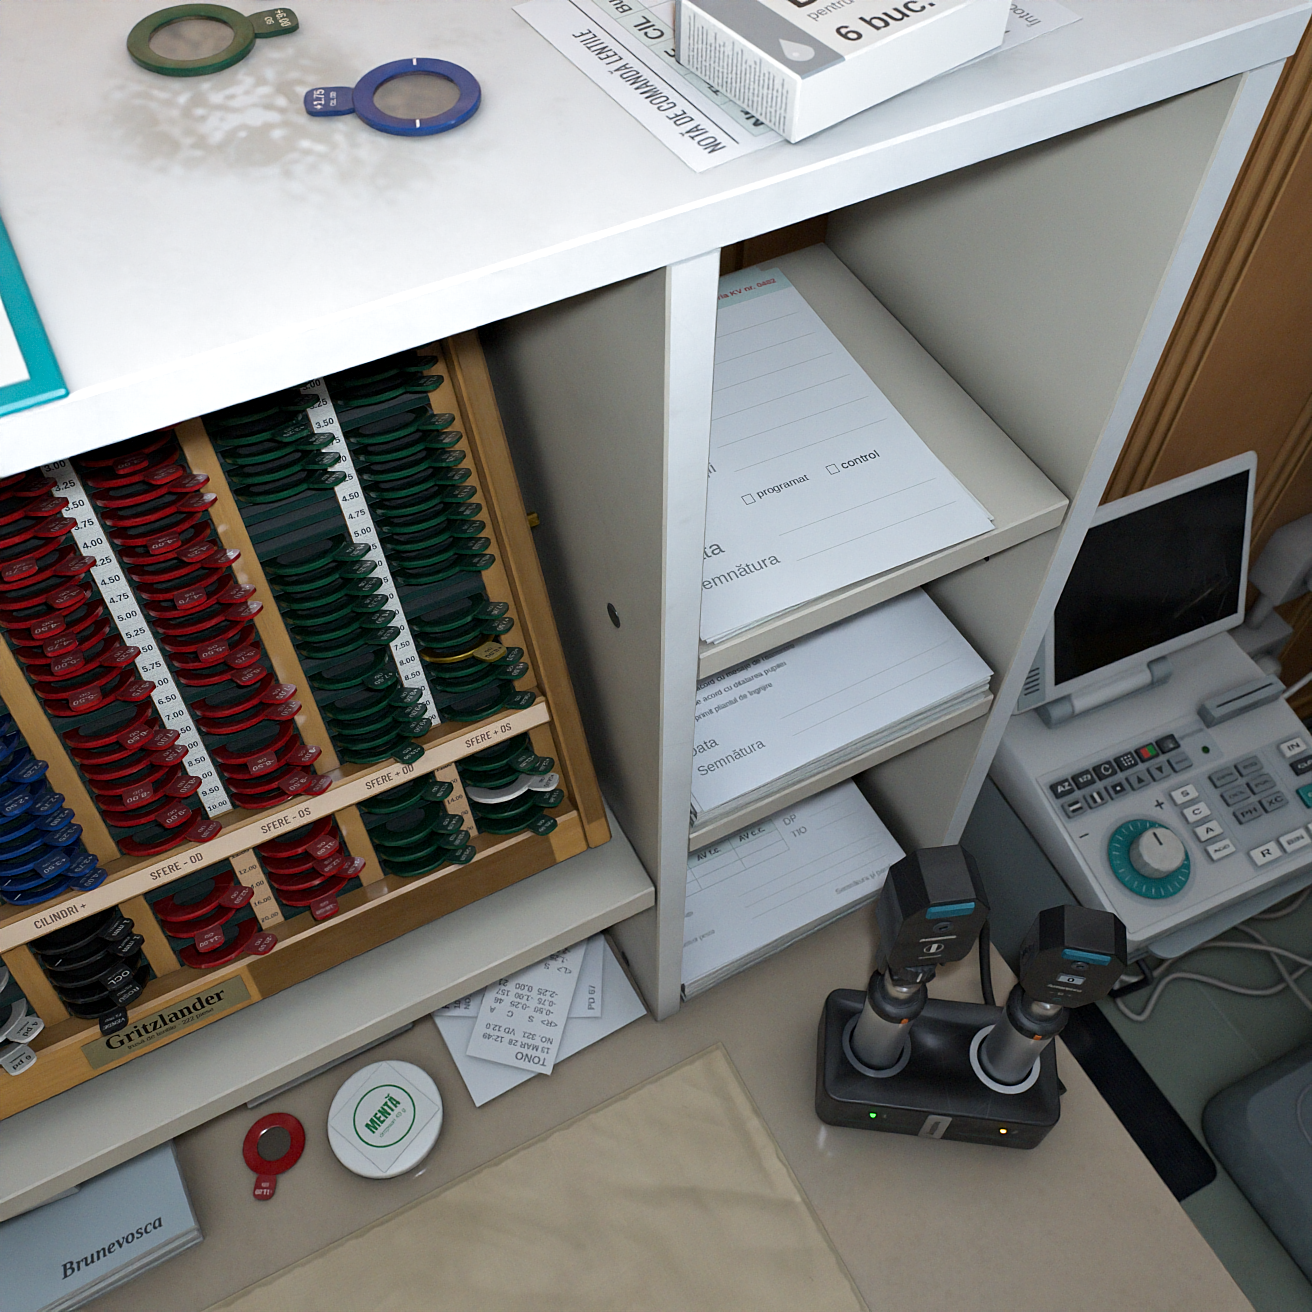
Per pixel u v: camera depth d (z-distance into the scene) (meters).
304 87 0.391
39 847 0.578
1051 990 0.682
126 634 0.553
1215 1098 1.569
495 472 0.577
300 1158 0.812
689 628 0.521
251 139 0.374
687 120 0.382
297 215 0.355
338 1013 0.660
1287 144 0.871
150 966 0.634
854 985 0.879
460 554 0.601
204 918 0.629
